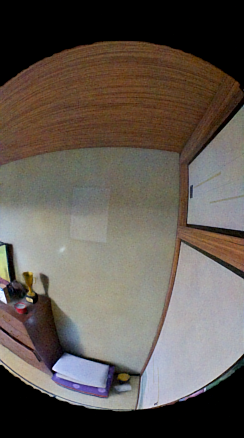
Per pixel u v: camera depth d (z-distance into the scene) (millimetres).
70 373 717
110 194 1039
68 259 1098
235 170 360
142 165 1005
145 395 498
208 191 605
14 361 663
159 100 444
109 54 167
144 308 1055
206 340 321
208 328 348
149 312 1052
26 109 419
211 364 200
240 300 241
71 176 1063
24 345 756
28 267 1153
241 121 234
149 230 1023
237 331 192
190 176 872
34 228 1121
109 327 1097
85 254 1080
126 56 182
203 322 400
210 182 579
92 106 521
